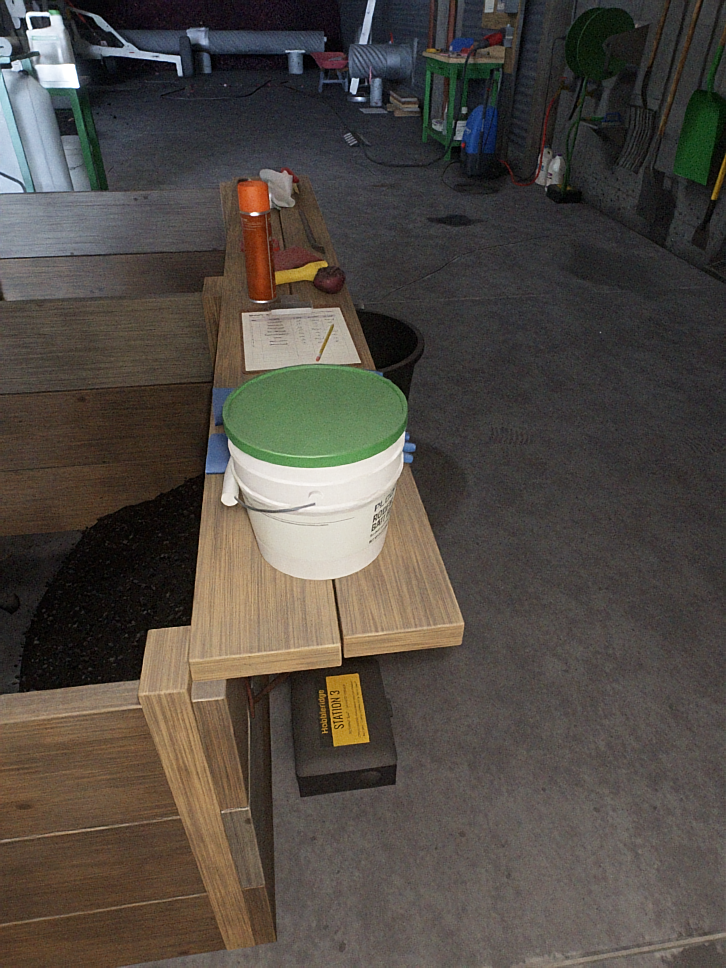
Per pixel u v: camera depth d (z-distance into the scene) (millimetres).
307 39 14767
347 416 687
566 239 4476
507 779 1344
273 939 1094
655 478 2208
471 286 3713
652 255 4199
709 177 3828
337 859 1216
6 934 938
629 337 3152
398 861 1214
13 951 977
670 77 4112
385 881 1186
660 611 1721
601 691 1519
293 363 1196
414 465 2261
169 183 5811
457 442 2382
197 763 737
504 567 1853
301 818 1277
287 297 1408
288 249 1716
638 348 3050
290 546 716
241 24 16779
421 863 1211
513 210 5105
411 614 711
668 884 1185
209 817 815
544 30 5377
